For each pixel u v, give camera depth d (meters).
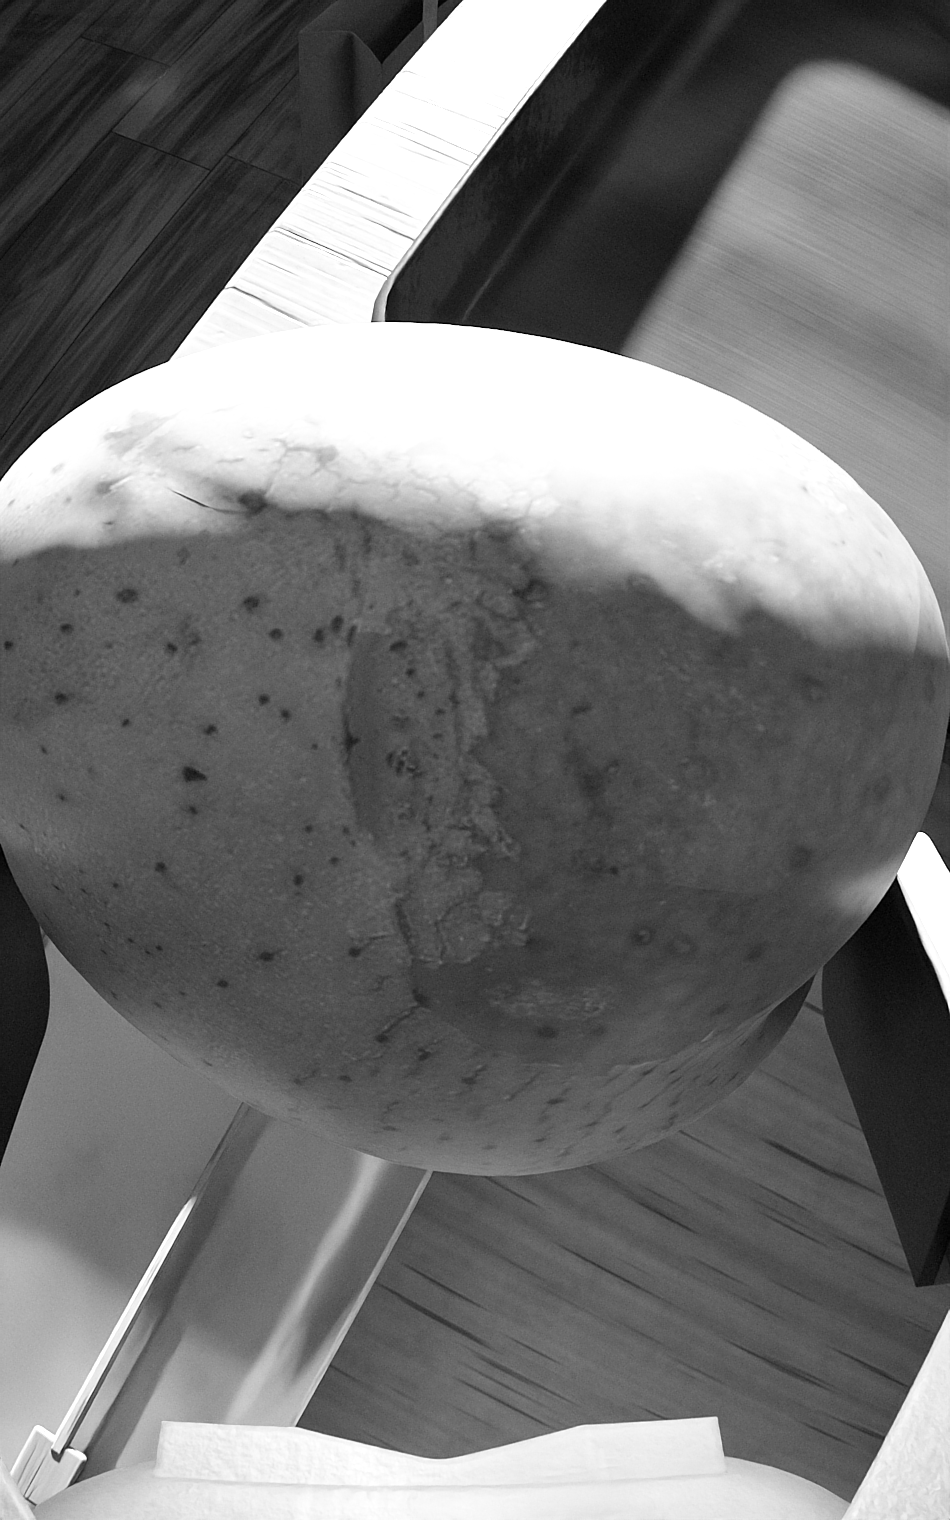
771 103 0.269
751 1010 0.092
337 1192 0.220
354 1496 0.061
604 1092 0.096
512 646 0.081
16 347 1.304
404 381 0.089
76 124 1.404
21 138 1.396
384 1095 0.096
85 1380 0.207
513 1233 0.221
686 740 0.080
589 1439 0.065
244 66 1.438
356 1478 0.062
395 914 0.086
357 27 1.105
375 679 0.083
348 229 0.282
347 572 0.083
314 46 1.032
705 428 0.089
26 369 1.296
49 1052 0.224
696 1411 0.212
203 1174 0.215
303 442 0.086
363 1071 0.094
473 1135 0.100
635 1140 0.109
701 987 0.087
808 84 0.272
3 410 1.281
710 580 0.082
